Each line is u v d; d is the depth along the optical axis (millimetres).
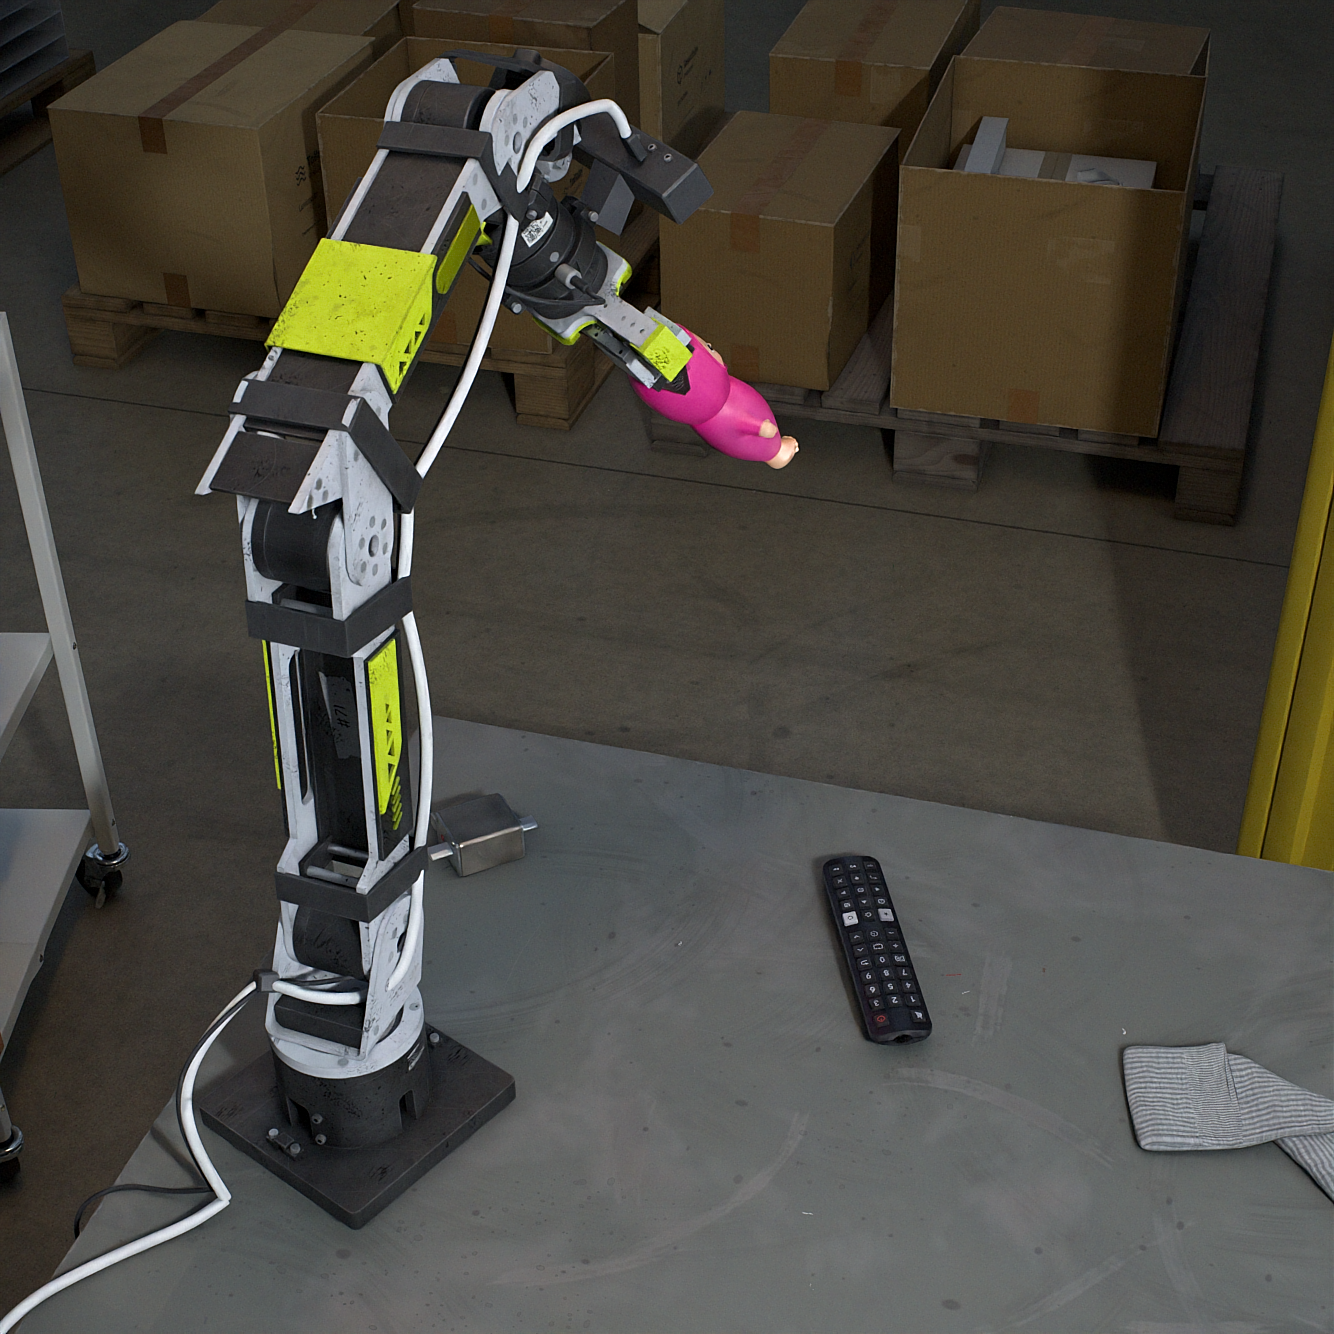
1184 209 3231
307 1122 1313
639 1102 1345
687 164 1260
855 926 1446
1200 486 3489
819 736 3067
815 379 3596
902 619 3306
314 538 1109
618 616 3321
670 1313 1213
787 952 1455
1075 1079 1356
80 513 3592
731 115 4634
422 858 1262
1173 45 3806
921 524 3531
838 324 3579
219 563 3459
